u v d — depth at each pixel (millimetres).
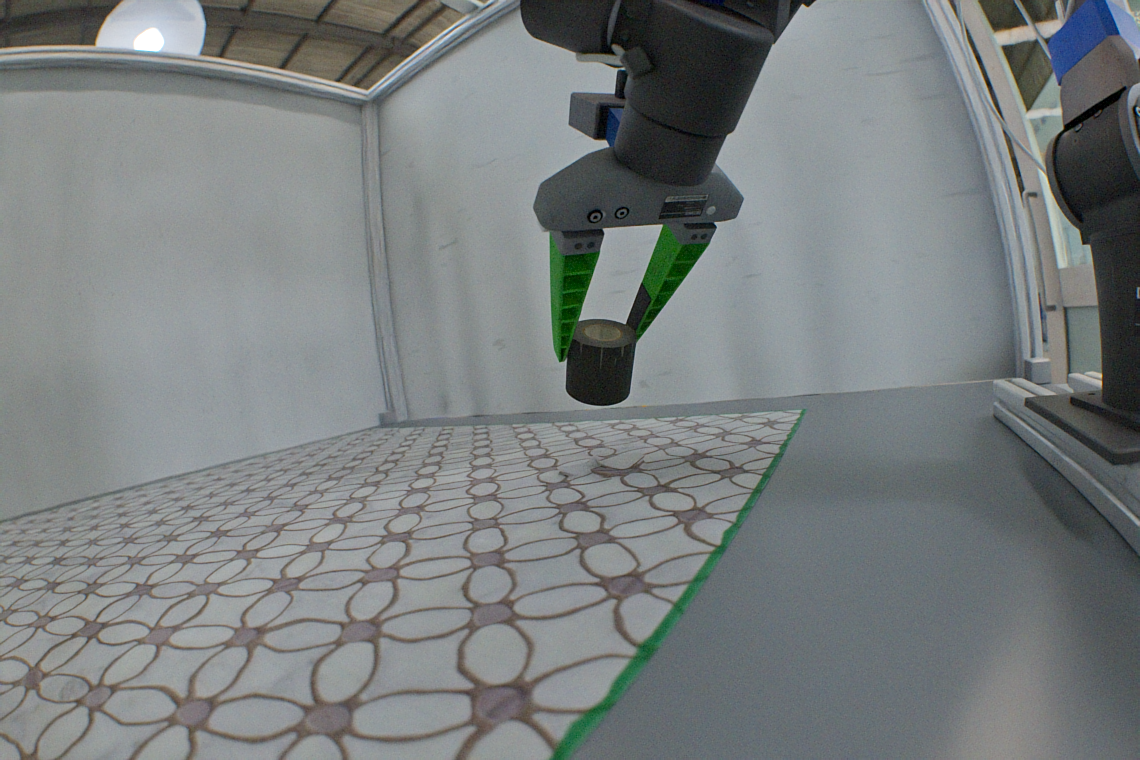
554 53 687
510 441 557
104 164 469
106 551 238
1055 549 112
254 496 409
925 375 487
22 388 370
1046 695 59
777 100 522
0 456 325
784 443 356
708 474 313
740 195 252
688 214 248
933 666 91
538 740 99
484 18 730
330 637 154
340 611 175
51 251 408
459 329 898
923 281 470
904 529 173
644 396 705
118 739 70
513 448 511
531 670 131
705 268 623
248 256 740
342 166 916
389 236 973
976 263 425
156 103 534
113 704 84
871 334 514
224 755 81
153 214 570
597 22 161
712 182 232
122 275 531
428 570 216
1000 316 417
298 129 814
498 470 416
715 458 350
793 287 563
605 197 219
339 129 902
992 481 188
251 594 190
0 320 331
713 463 337
